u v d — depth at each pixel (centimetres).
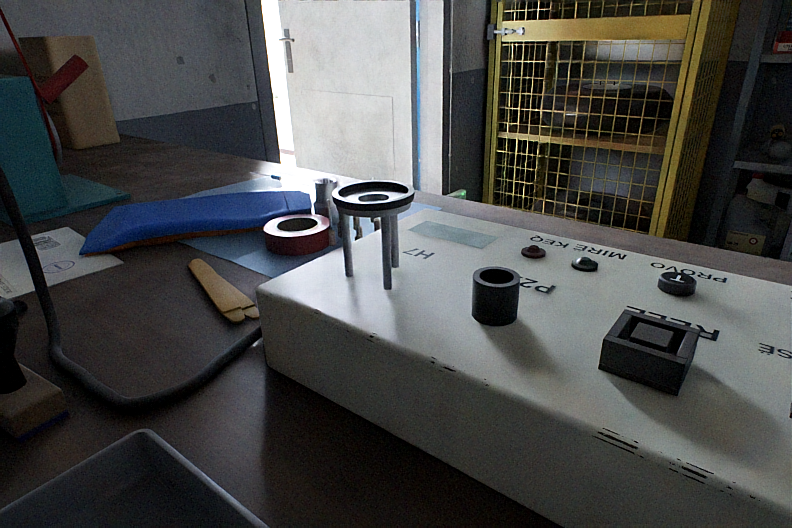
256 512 21.4
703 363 20.9
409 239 34.2
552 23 204.9
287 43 258.9
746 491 15.2
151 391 28.9
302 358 27.8
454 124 223.0
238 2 129.4
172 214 53.8
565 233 49.3
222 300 37.4
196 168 77.7
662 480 16.7
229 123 135.5
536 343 22.6
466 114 228.8
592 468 18.3
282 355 29.0
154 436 22.1
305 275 29.6
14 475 23.6
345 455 24.1
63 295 40.1
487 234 34.7
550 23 205.4
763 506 14.9
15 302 37.4
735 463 16.2
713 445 16.9
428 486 22.4
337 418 26.5
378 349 23.5
